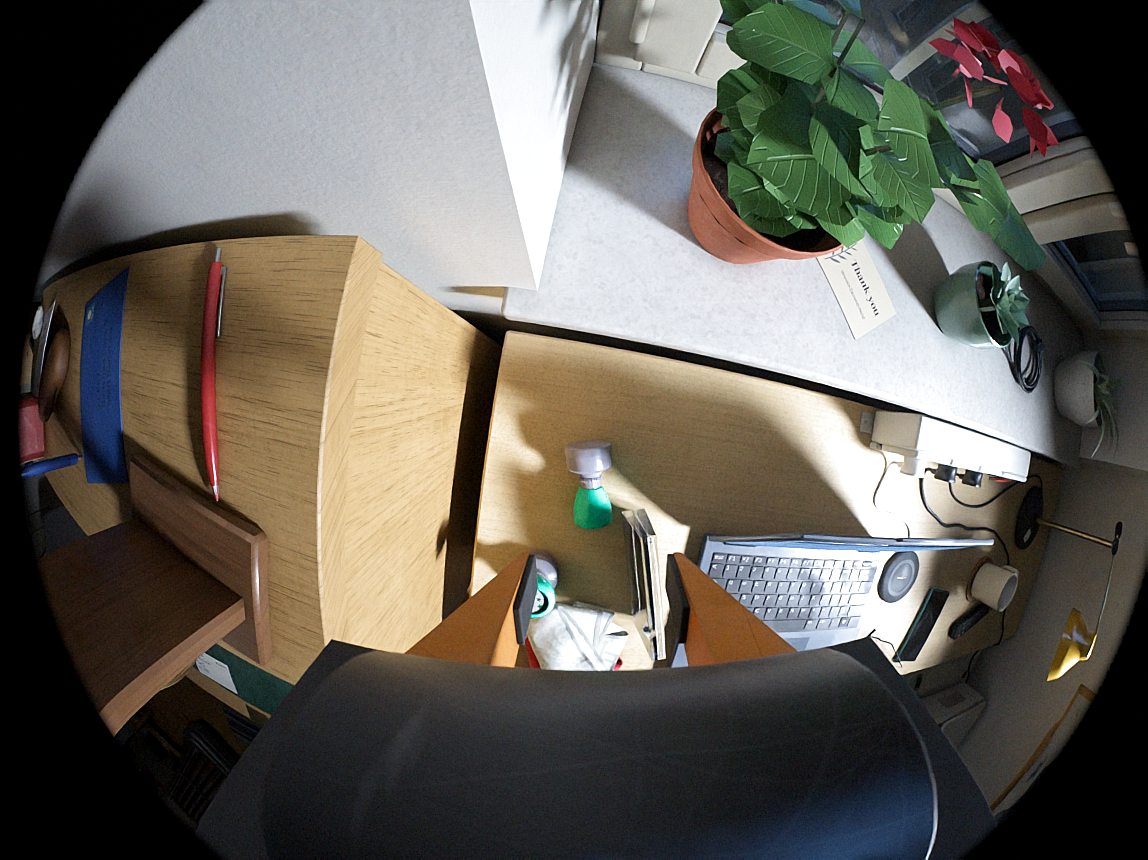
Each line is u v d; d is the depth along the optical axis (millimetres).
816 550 531
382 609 307
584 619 521
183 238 212
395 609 342
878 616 569
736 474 532
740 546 522
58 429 155
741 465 532
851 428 539
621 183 367
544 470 517
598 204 368
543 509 520
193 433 176
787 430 533
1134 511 254
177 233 197
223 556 167
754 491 535
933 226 390
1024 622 619
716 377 522
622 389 516
